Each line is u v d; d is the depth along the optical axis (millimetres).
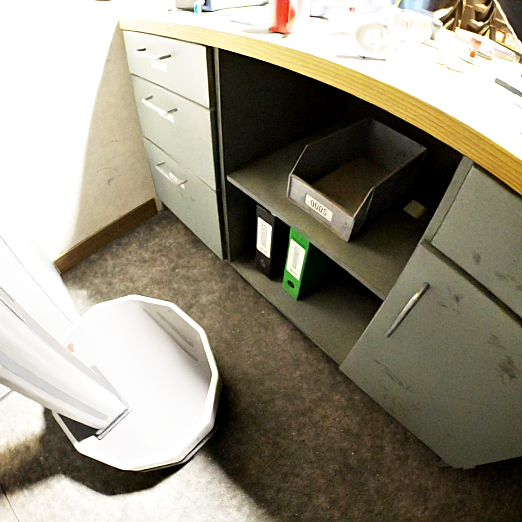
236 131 822
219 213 1029
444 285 491
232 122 790
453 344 536
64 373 480
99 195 1226
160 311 919
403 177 789
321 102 991
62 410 510
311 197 780
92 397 579
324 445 920
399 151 873
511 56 742
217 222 1065
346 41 512
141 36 761
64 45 733
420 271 520
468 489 774
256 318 1208
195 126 828
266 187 878
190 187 1080
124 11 791
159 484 814
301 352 1128
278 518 766
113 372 792
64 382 481
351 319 1094
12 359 357
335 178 910
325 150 827
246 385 1047
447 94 374
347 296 1151
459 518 711
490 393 505
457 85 417
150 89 905
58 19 657
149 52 781
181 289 1274
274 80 786
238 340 1151
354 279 1198
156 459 659
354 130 864
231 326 1184
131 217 1421
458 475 813
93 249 1356
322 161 852
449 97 366
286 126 952
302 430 953
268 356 1116
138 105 1045
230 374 1069
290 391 1038
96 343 840
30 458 791
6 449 788
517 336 404
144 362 818
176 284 1288
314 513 776
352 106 1091
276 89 815
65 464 806
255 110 817
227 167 890
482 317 452
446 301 504
